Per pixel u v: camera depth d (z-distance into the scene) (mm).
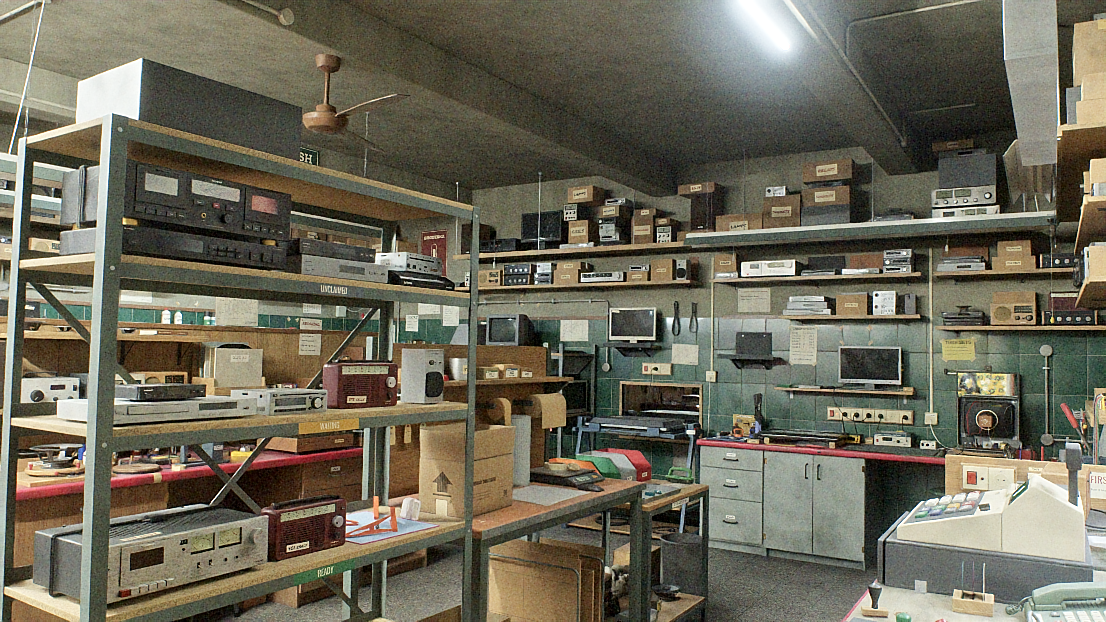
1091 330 5062
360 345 5683
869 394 5982
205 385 1825
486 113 4627
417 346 3099
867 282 6034
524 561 3346
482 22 3929
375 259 2270
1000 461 2943
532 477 3544
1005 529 1703
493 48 4270
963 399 5457
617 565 4279
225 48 4319
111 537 1682
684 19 3846
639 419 6400
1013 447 5281
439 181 7700
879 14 3729
